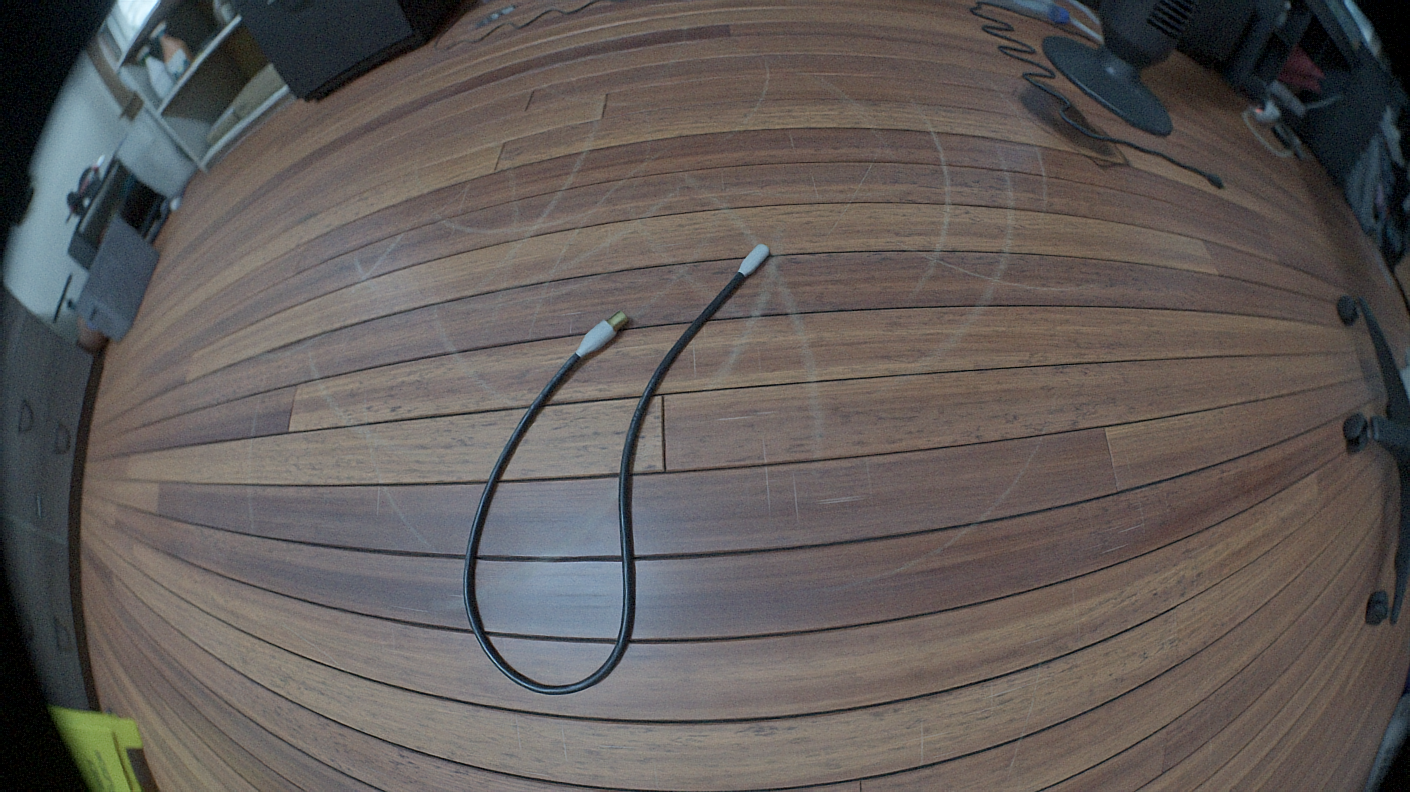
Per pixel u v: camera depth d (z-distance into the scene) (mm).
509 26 582
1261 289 349
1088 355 328
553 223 394
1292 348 318
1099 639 255
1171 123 444
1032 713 243
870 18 517
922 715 253
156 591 275
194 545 302
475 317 366
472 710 262
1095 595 266
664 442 325
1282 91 478
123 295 441
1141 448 299
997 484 300
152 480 337
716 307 348
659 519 305
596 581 293
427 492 317
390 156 472
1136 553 272
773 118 428
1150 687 233
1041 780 222
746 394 331
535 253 383
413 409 341
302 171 511
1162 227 377
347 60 541
